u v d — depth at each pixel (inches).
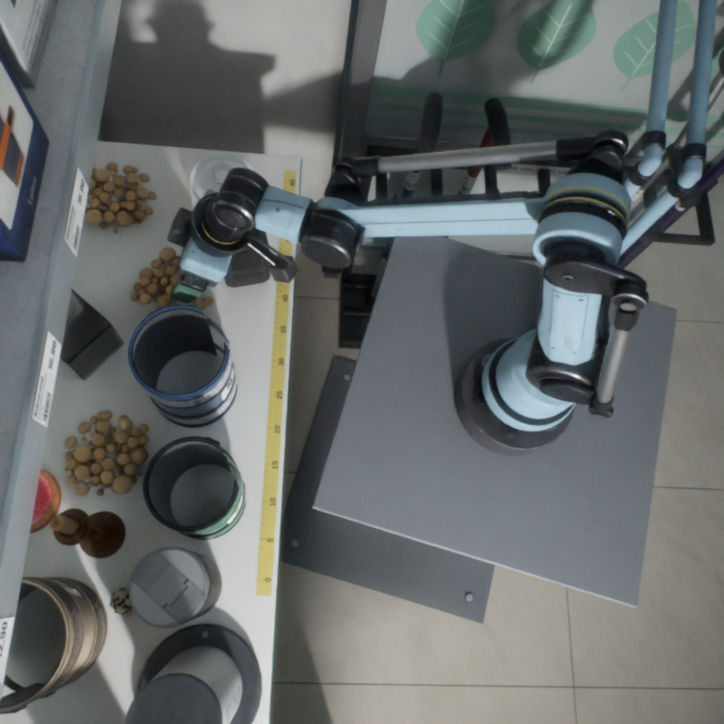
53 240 18.28
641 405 38.68
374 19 42.92
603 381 25.75
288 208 26.39
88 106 20.40
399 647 65.67
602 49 45.66
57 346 18.14
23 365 17.12
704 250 83.52
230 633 33.56
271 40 47.52
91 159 41.73
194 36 47.35
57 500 34.85
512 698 65.19
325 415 71.75
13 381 16.97
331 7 44.66
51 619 33.41
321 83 51.50
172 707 24.66
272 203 26.58
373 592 67.05
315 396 72.84
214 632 33.50
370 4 41.81
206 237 29.14
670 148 47.88
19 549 34.28
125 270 39.63
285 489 69.41
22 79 19.44
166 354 36.91
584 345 26.71
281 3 44.45
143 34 47.29
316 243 26.21
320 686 63.91
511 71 47.83
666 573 70.43
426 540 35.12
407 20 43.73
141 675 32.67
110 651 33.21
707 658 68.12
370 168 25.38
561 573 35.25
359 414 36.91
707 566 71.08
